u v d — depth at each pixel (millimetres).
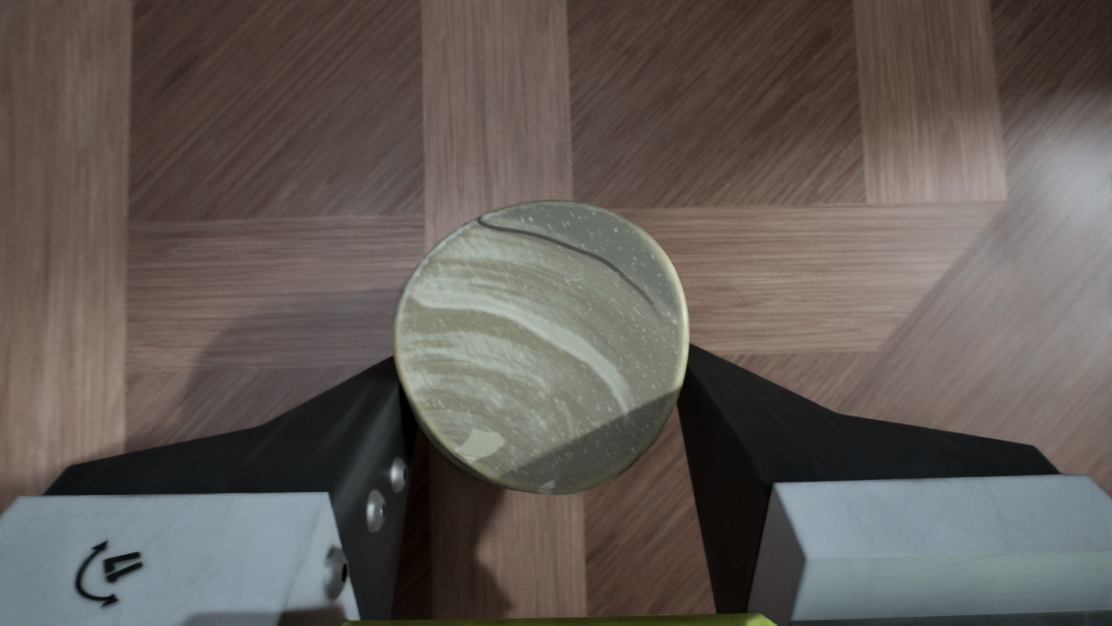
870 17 167
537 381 113
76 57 163
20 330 158
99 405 157
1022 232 163
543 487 111
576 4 166
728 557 96
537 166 163
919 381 161
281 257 160
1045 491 74
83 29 164
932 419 160
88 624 62
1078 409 161
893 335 161
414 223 161
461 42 165
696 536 157
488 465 111
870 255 162
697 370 117
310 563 71
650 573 157
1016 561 67
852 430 90
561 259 114
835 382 160
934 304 162
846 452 84
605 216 115
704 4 166
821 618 72
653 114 164
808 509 73
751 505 84
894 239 163
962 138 165
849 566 67
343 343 159
